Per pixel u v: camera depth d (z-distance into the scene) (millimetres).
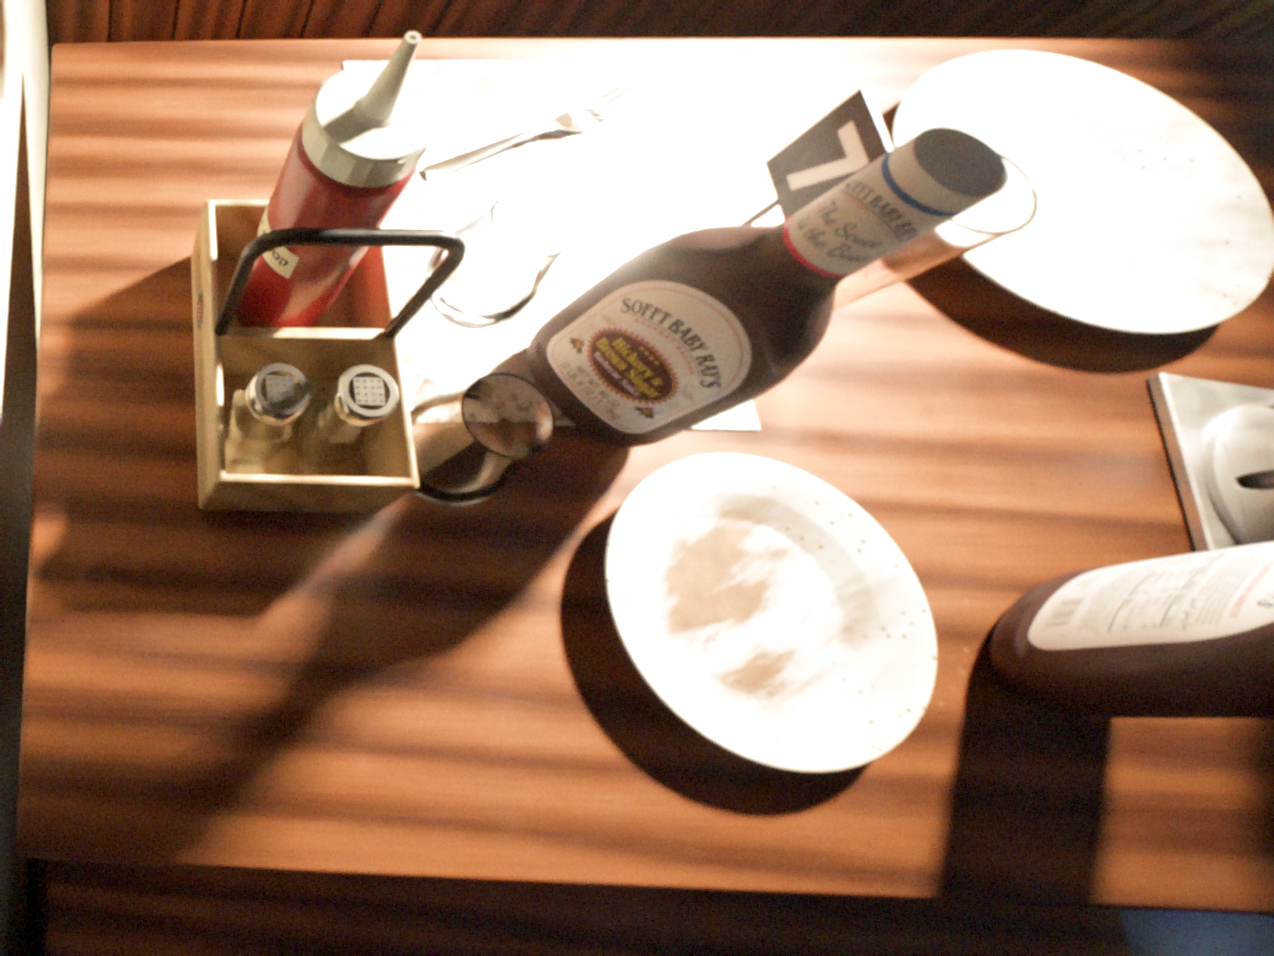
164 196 595
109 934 686
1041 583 445
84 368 551
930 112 547
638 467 497
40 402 545
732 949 643
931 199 292
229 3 949
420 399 523
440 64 616
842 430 494
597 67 604
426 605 479
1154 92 532
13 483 683
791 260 346
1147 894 397
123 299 567
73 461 529
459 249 370
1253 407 462
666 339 411
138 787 458
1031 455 479
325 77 622
